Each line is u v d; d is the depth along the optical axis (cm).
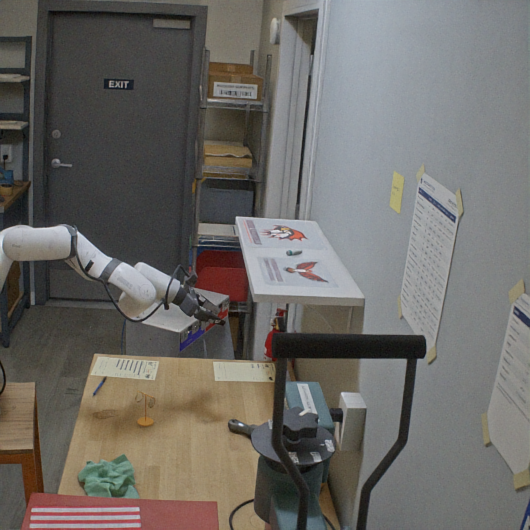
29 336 430.7
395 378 136.1
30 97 433.2
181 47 441.2
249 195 396.7
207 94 358.5
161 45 439.5
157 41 438.4
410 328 129.0
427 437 116.1
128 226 477.8
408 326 130.2
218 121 451.4
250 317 412.5
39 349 415.0
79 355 413.2
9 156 440.1
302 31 319.3
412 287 128.6
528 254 84.3
